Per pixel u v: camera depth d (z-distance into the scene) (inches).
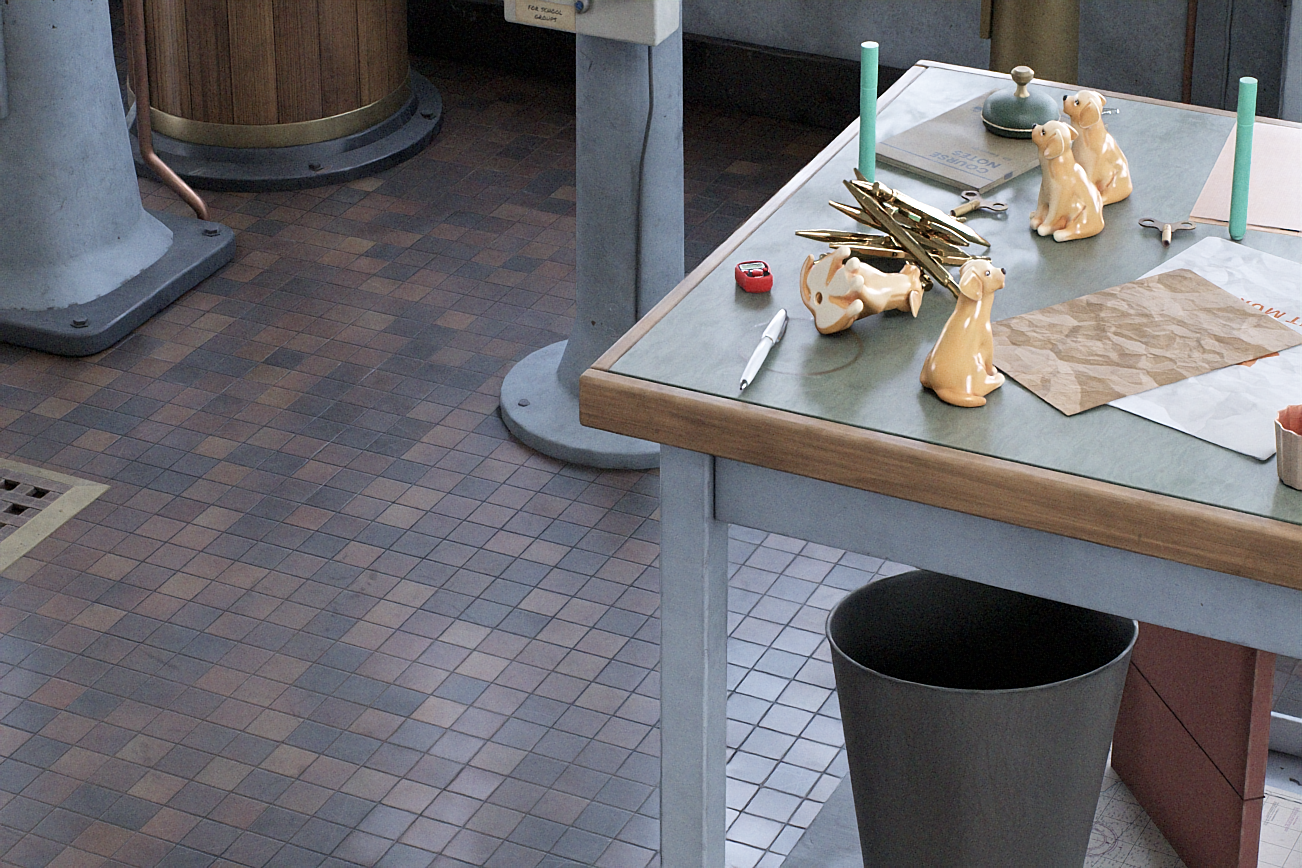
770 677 146.96
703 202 197.93
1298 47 164.82
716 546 96.45
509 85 216.52
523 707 144.67
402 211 196.78
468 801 137.78
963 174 106.52
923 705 99.31
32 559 157.22
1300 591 87.56
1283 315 96.81
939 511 91.99
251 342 179.76
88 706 144.86
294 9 197.78
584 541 158.71
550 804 137.55
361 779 139.36
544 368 173.24
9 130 178.85
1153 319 96.46
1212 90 196.82
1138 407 91.19
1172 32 196.66
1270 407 91.17
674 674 98.06
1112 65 199.29
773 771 139.84
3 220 180.59
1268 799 115.54
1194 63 196.73
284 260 190.08
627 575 155.60
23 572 156.05
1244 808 106.57
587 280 167.52
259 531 159.75
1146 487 86.89
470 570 156.09
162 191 199.80
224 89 199.49
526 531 159.66
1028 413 90.98
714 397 92.02
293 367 176.81
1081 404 91.28
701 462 94.74
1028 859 101.82
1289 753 118.16
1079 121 103.76
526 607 152.82
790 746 141.66
